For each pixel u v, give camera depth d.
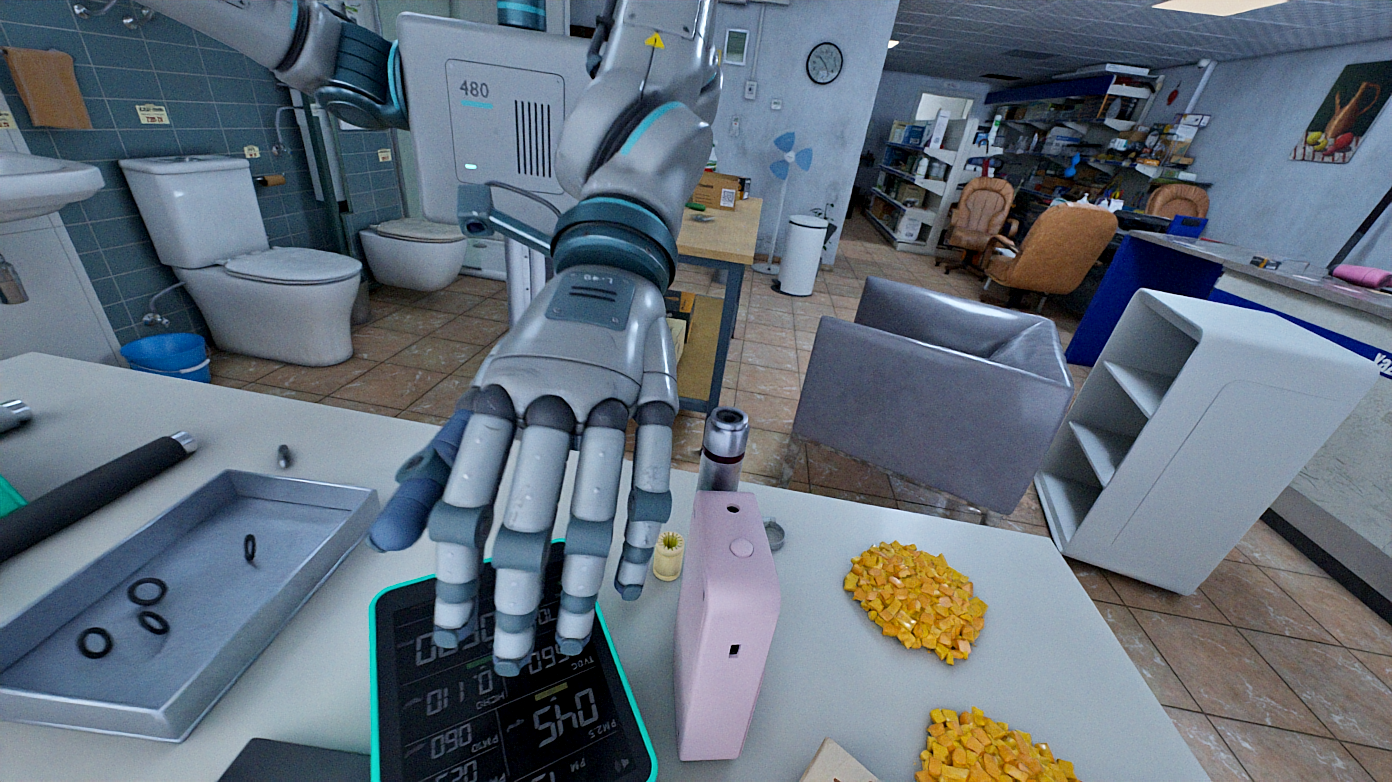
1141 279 3.227
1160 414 1.464
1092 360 3.506
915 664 0.353
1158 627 1.561
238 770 0.244
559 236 0.258
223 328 2.218
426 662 0.257
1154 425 1.481
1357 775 1.233
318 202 2.742
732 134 4.526
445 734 0.234
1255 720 1.327
